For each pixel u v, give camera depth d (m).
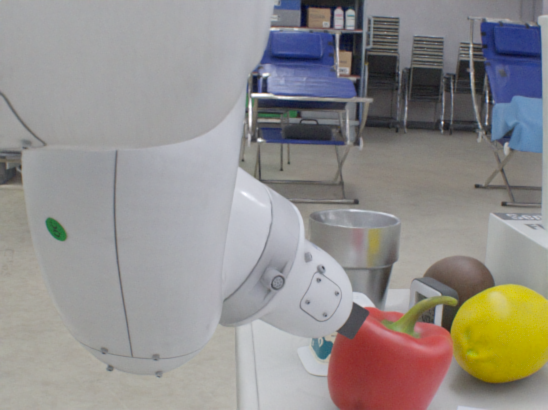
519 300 0.574
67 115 0.162
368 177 6.397
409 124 10.530
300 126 5.292
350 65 8.560
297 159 7.257
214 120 0.177
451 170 6.951
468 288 0.704
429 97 9.899
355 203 5.279
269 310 0.428
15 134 0.168
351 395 0.510
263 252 0.413
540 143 5.039
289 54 5.974
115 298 0.318
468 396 0.571
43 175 0.282
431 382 0.498
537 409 0.546
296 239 0.428
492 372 0.564
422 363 0.491
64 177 0.276
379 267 0.694
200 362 2.574
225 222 0.312
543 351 0.568
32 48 0.149
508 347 0.556
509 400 0.562
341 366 0.511
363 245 0.683
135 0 0.147
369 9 10.229
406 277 3.624
